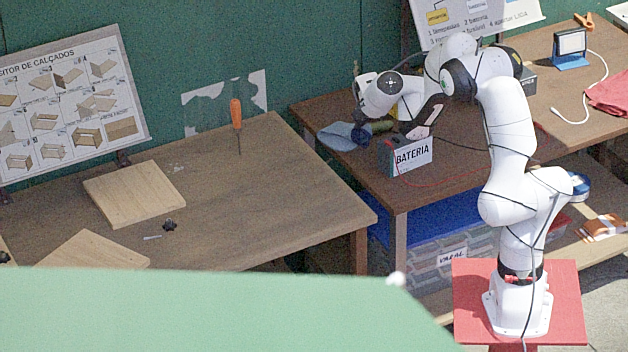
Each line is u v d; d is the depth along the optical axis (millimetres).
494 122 3249
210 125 4128
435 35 4111
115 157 4019
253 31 4022
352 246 3798
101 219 3749
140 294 1137
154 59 3905
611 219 4544
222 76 4054
